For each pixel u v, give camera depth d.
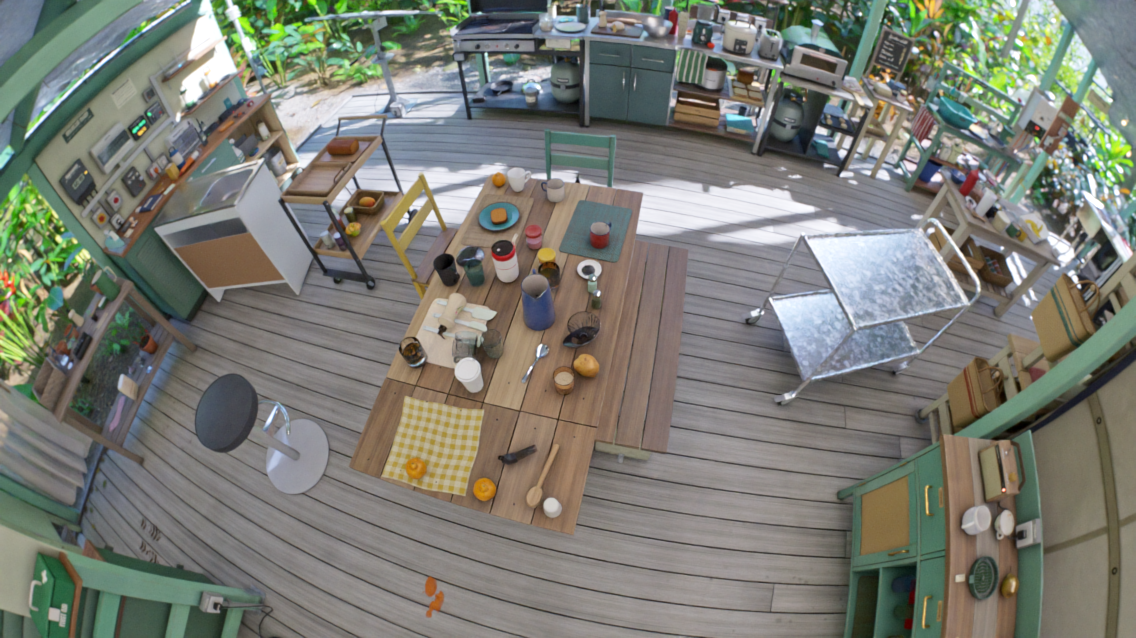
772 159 3.413
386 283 2.691
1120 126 1.720
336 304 2.608
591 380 1.478
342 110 4.169
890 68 2.684
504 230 1.879
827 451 2.013
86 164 1.512
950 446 1.142
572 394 1.451
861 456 1.979
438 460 1.325
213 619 1.299
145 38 1.611
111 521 1.639
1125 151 2.389
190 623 1.145
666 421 1.687
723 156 3.411
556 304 1.656
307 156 3.666
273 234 2.347
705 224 2.933
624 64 3.030
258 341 2.458
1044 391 0.983
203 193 2.041
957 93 2.545
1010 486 0.906
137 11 1.097
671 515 1.890
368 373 2.328
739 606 1.626
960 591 0.854
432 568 1.757
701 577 1.718
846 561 1.681
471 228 1.893
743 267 2.712
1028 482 0.933
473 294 1.691
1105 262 2.125
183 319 2.583
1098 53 1.110
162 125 2.084
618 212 1.930
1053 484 0.917
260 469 1.982
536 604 1.675
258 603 1.544
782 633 1.527
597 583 1.726
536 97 3.580
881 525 1.421
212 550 1.684
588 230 1.868
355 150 2.234
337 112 4.155
